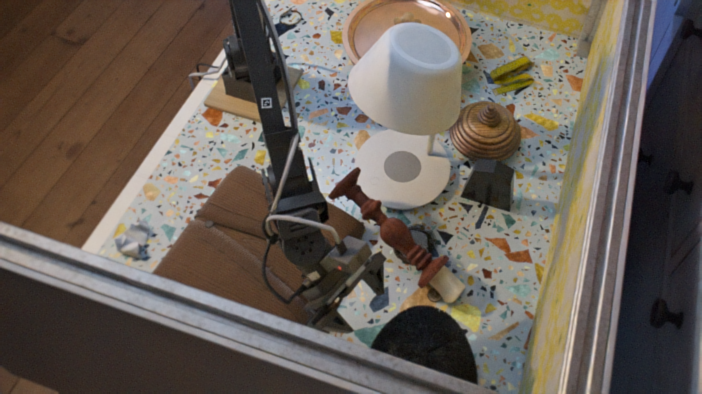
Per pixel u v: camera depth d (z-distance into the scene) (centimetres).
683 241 79.3
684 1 161.4
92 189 209.2
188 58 246.3
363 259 90.1
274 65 130.1
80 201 206.3
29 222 200.8
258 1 94.3
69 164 214.4
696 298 68.9
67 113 227.0
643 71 76.6
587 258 61.1
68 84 234.9
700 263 64.5
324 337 55.0
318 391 55.5
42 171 212.1
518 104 146.8
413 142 136.5
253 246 116.5
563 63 155.6
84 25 253.4
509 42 158.8
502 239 125.6
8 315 71.3
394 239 115.9
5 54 241.8
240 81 135.3
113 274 57.4
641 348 83.7
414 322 97.9
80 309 59.5
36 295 60.7
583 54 156.2
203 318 55.3
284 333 55.1
